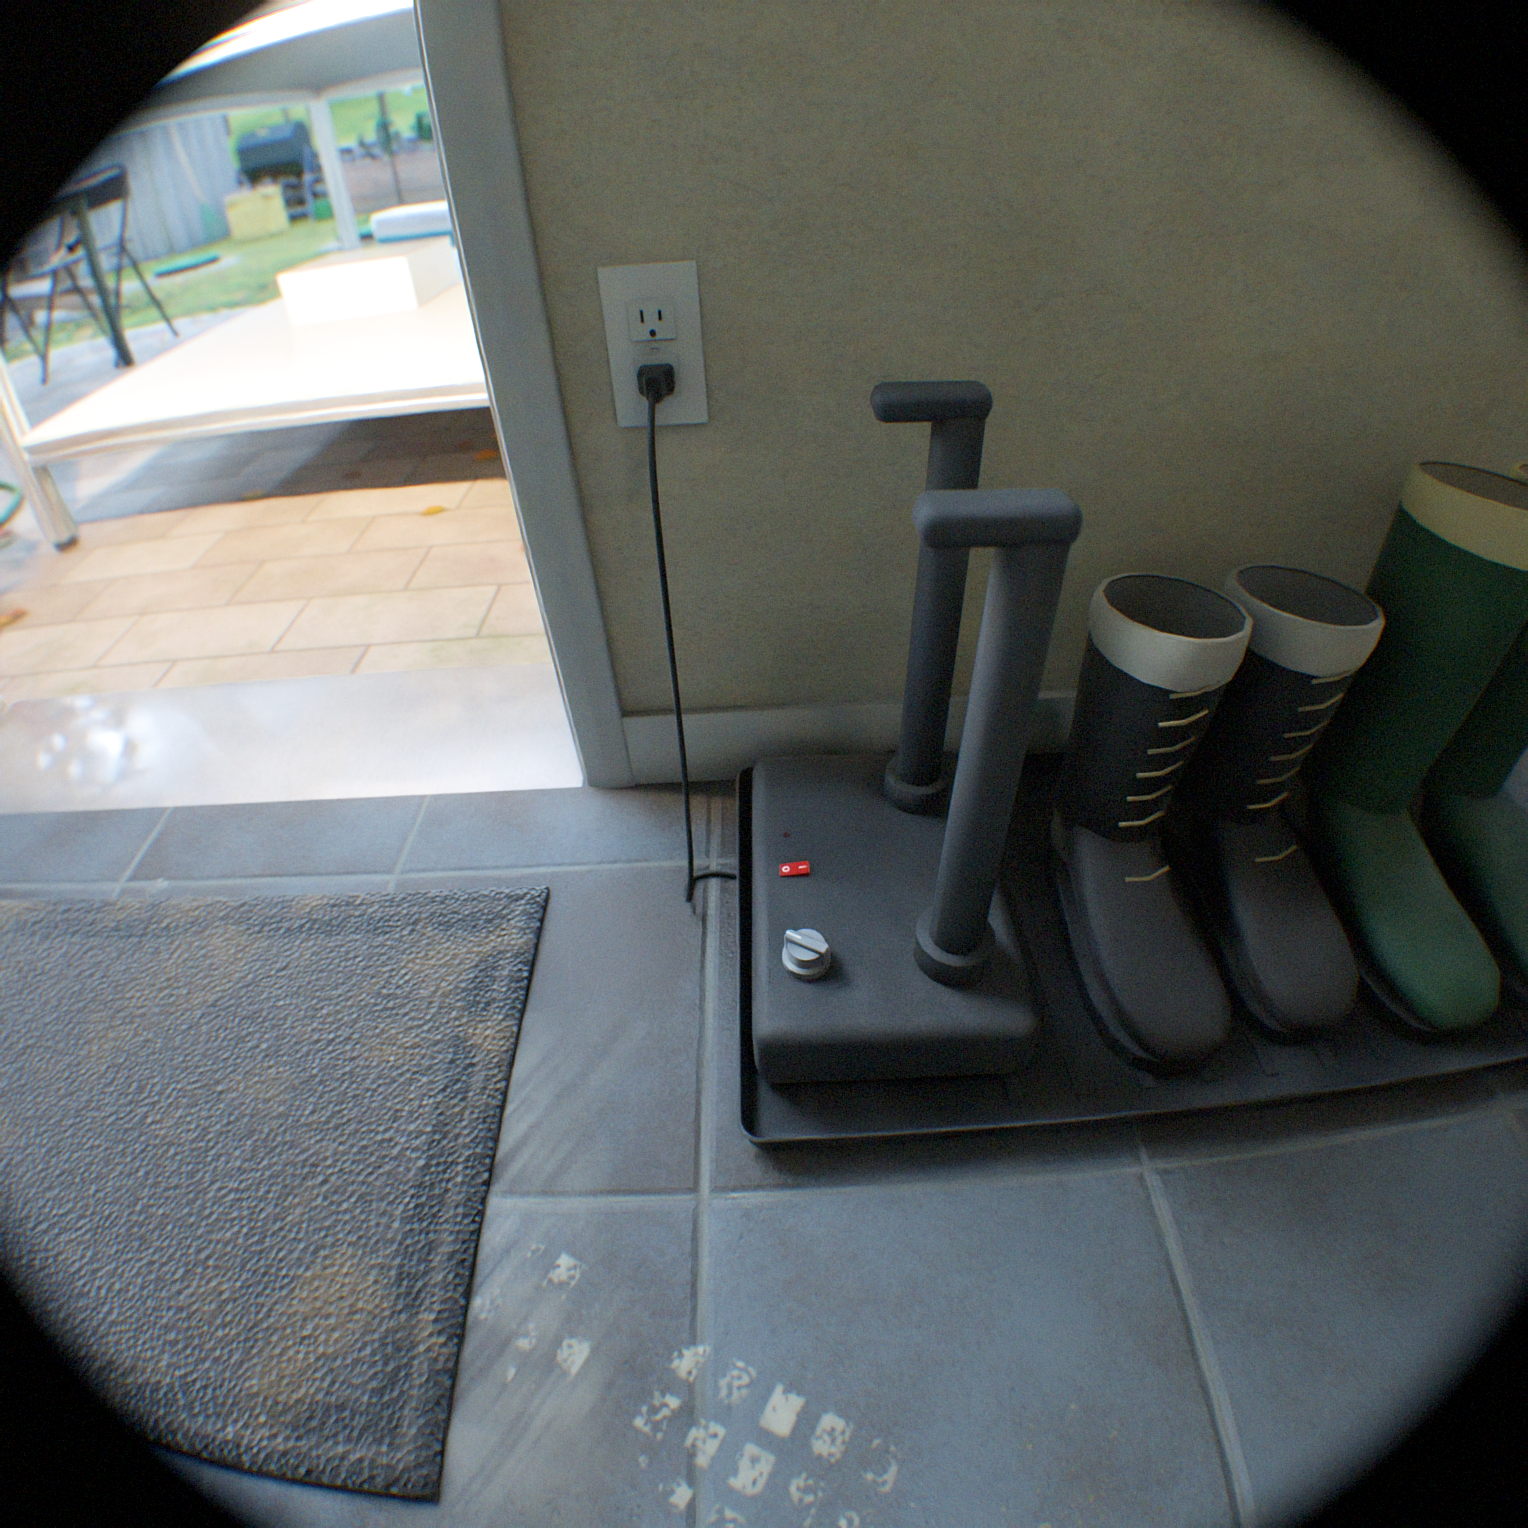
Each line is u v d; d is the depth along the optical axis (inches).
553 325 21.76
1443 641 20.87
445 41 16.56
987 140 18.98
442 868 29.81
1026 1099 22.25
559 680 29.89
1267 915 23.75
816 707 30.68
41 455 50.33
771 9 16.92
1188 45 17.20
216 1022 24.57
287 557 50.93
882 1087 22.67
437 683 38.63
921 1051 21.16
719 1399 17.12
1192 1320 17.76
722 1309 18.62
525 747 34.69
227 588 48.13
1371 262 20.65
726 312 21.75
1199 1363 17.02
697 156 19.11
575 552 25.89
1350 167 18.90
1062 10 16.85
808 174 19.49
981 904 20.03
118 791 33.47
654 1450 16.33
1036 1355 17.51
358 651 41.58
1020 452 24.71
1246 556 27.29
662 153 19.03
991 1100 22.28
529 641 41.59
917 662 23.36
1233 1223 19.41
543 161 18.98
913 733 25.01
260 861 30.31
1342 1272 18.15
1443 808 26.16
